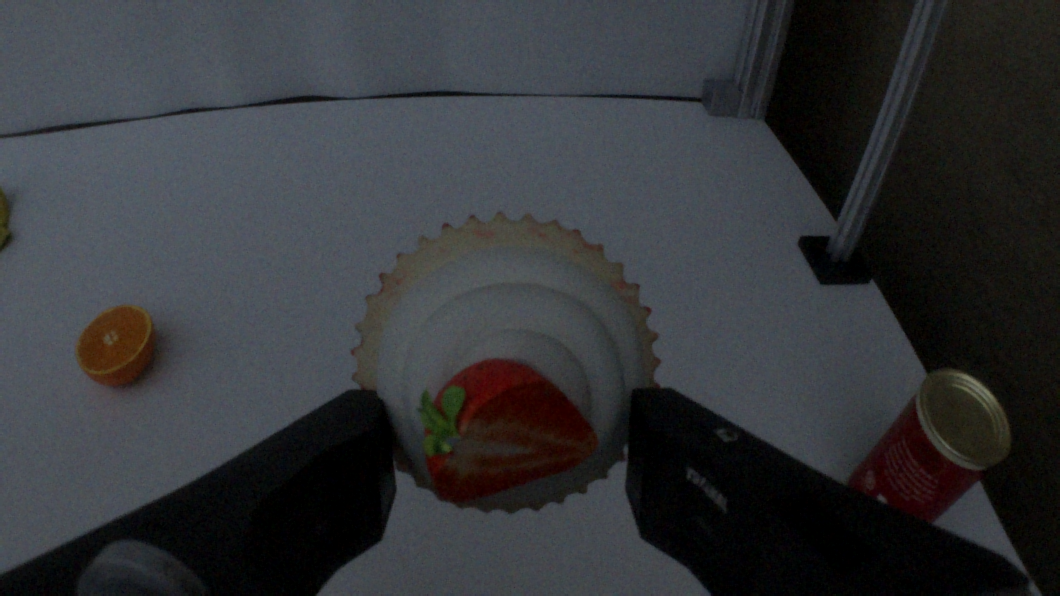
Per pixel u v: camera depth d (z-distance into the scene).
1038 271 0.482
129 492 0.355
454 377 0.108
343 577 0.338
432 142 0.674
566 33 0.714
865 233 0.791
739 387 0.460
